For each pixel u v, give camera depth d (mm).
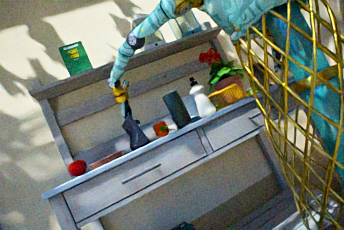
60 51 1184
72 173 793
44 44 1294
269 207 1296
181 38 1304
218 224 1338
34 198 1148
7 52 1240
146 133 1304
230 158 1429
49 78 1268
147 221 1253
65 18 1348
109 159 1045
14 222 1109
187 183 1341
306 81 626
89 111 1253
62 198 733
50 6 1340
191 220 1308
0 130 1166
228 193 1386
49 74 1271
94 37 1368
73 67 1185
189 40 1346
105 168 765
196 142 869
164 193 1301
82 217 736
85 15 1379
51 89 1123
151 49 1250
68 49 1195
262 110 769
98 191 761
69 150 1197
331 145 640
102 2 1419
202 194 1349
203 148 871
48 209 1154
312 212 1062
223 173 1402
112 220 1214
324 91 618
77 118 1233
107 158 1040
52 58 1290
